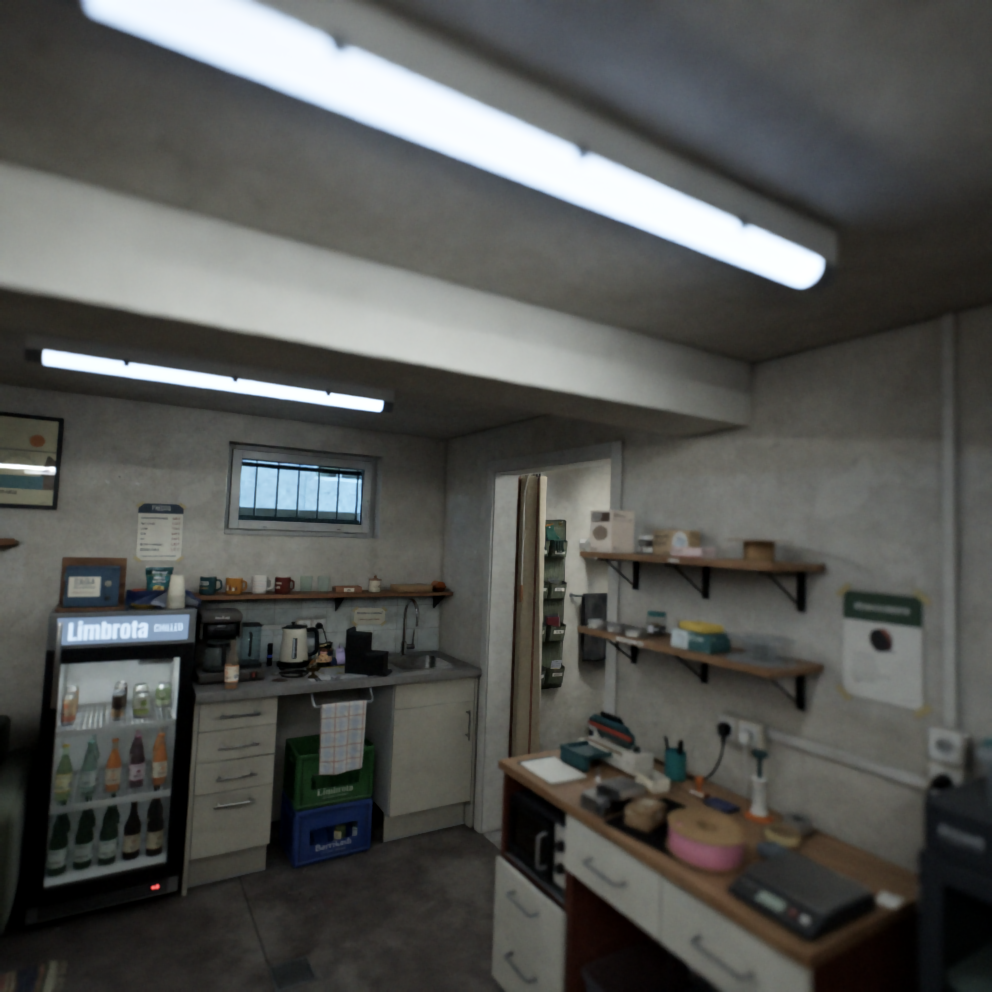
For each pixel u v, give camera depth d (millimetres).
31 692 2982
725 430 2234
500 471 3555
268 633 3539
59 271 1145
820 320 1727
